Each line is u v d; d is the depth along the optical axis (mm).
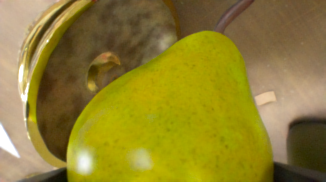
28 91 98
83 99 141
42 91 118
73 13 99
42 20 116
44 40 97
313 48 164
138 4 138
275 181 92
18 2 175
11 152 287
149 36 161
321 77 175
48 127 127
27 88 98
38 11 176
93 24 125
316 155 166
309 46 163
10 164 305
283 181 85
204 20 163
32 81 98
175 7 161
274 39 164
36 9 176
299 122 202
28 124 104
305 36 160
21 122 253
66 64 122
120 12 135
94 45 131
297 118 199
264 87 187
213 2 156
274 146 221
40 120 119
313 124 190
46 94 120
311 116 196
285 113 198
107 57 141
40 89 115
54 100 125
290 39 162
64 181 90
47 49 97
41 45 97
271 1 150
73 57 124
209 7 158
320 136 178
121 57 151
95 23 125
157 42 166
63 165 130
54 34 97
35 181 75
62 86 126
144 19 150
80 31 121
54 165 125
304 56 168
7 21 185
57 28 97
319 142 174
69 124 140
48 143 124
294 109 195
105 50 139
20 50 124
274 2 150
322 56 166
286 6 151
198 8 159
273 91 185
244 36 166
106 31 133
